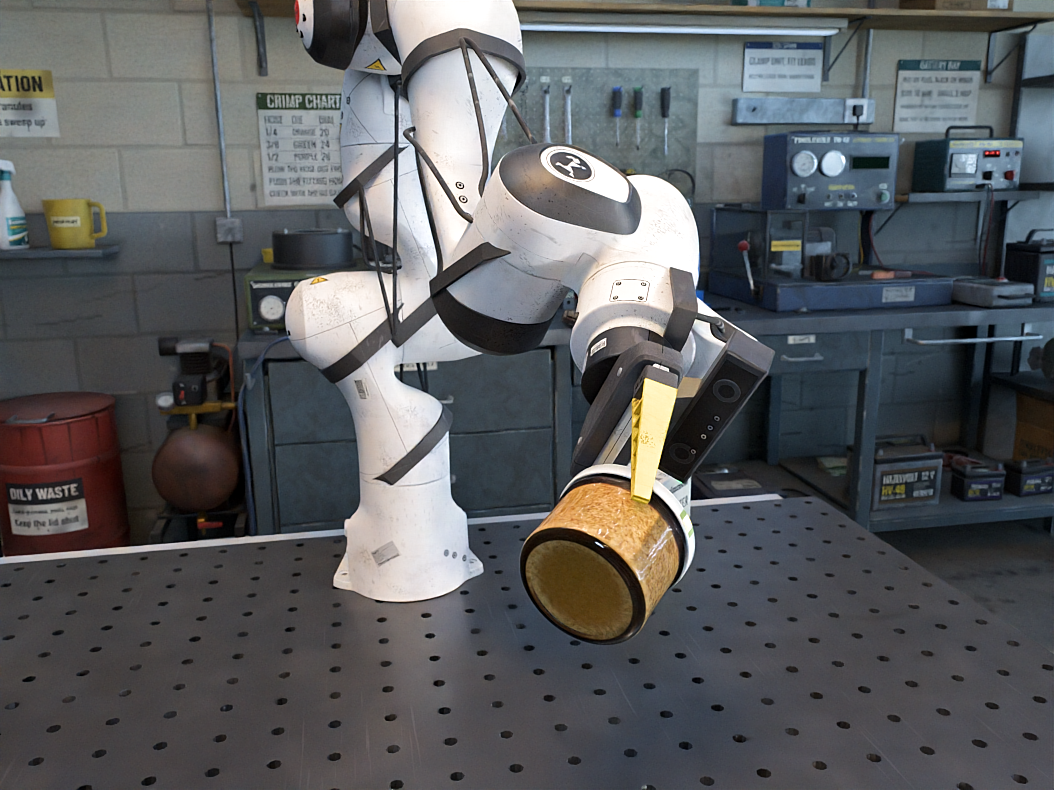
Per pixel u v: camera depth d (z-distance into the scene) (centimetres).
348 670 94.6
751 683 91.3
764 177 331.4
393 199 99.8
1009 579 306.2
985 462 358.3
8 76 285.6
